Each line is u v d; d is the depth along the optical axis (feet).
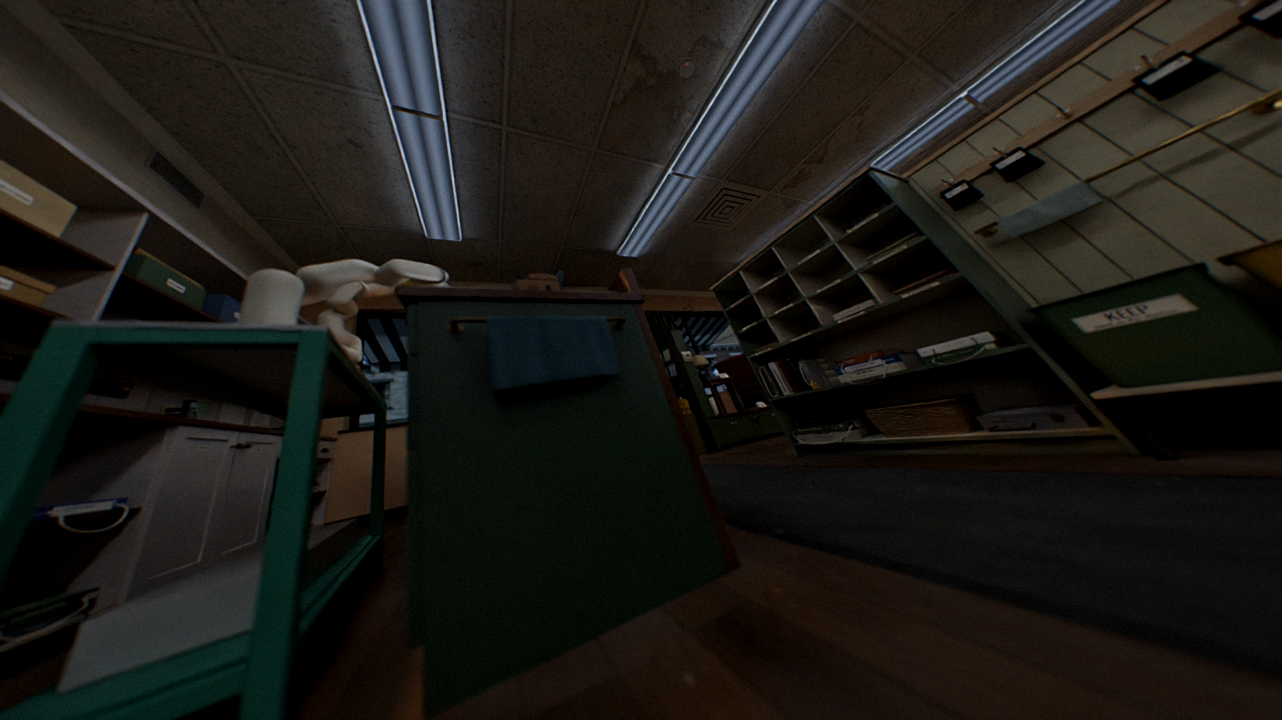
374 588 3.087
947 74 7.147
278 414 3.662
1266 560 1.342
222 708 1.672
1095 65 3.430
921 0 5.656
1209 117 2.938
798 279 5.792
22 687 2.357
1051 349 3.385
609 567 1.871
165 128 5.475
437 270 3.657
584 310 2.769
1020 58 6.870
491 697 1.399
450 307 2.324
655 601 1.871
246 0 4.246
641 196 9.136
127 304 4.473
